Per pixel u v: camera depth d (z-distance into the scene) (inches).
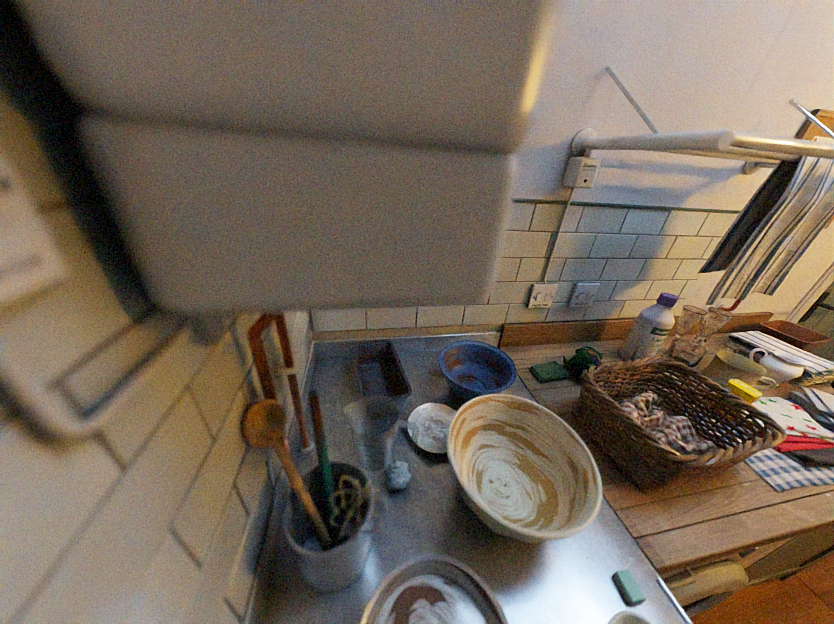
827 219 26.49
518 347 38.72
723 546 19.46
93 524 6.22
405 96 5.68
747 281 29.20
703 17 24.41
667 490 22.63
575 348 39.55
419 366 33.69
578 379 33.77
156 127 5.44
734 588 26.88
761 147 17.87
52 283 5.55
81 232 6.15
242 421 13.75
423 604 15.75
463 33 5.36
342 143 6.16
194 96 5.15
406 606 15.63
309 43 5.02
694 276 39.47
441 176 6.78
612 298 38.54
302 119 5.66
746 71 27.37
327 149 6.12
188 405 9.65
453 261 7.98
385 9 4.99
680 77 26.48
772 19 25.54
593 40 23.69
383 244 7.34
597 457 24.77
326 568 14.02
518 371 34.24
